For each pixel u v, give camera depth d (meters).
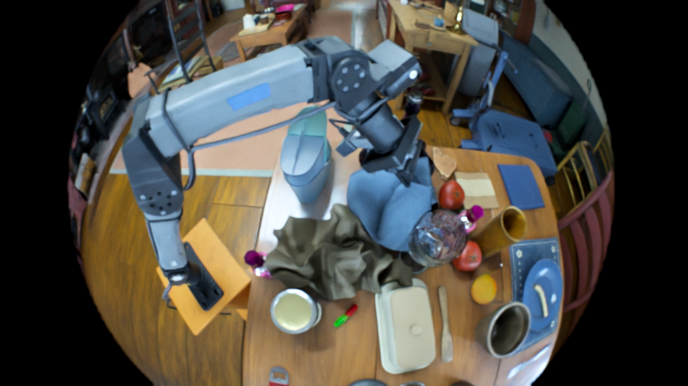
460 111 1.584
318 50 0.217
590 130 1.003
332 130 1.635
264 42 1.852
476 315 0.364
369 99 0.287
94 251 1.069
